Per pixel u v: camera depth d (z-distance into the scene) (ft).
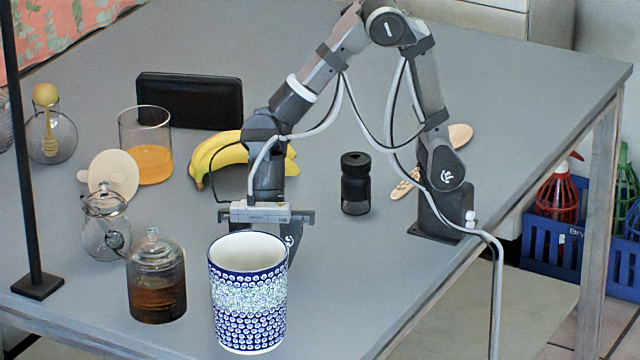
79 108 9.910
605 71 10.313
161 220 8.717
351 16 7.908
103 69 10.399
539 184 9.412
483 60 10.473
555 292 11.303
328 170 9.192
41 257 8.395
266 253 7.696
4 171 9.213
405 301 8.005
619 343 12.070
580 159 12.563
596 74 10.275
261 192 8.078
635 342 12.070
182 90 9.503
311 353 7.623
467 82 10.187
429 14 12.138
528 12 11.778
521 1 11.694
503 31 11.883
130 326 7.832
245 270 7.762
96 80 10.256
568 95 10.013
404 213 8.761
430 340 10.803
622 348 12.003
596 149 10.640
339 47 7.902
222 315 7.533
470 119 9.737
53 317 7.972
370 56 10.541
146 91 9.548
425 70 8.051
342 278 8.195
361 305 7.977
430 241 8.504
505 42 10.718
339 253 8.406
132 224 8.682
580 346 11.439
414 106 8.111
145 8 11.269
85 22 10.872
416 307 8.056
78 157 9.353
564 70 10.331
